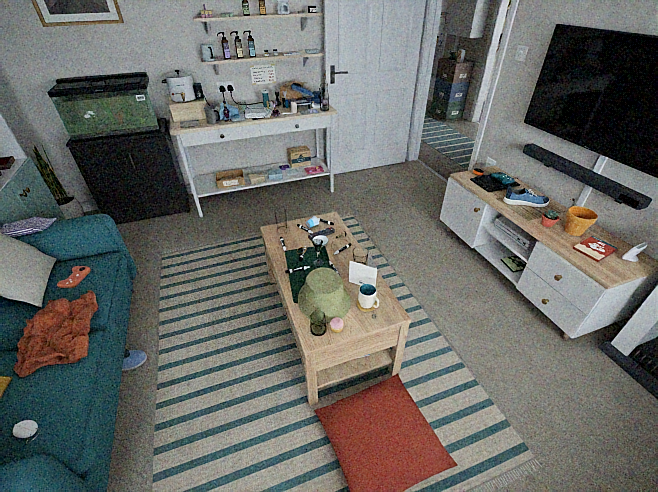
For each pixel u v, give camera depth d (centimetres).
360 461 137.5
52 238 188.1
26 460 97.6
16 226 183.4
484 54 444.3
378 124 350.0
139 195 286.1
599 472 146.6
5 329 155.2
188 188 334.9
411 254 261.7
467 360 189.6
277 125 279.5
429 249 266.1
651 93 162.8
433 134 454.9
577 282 177.3
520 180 247.5
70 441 117.7
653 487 142.1
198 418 166.2
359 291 156.2
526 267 206.7
